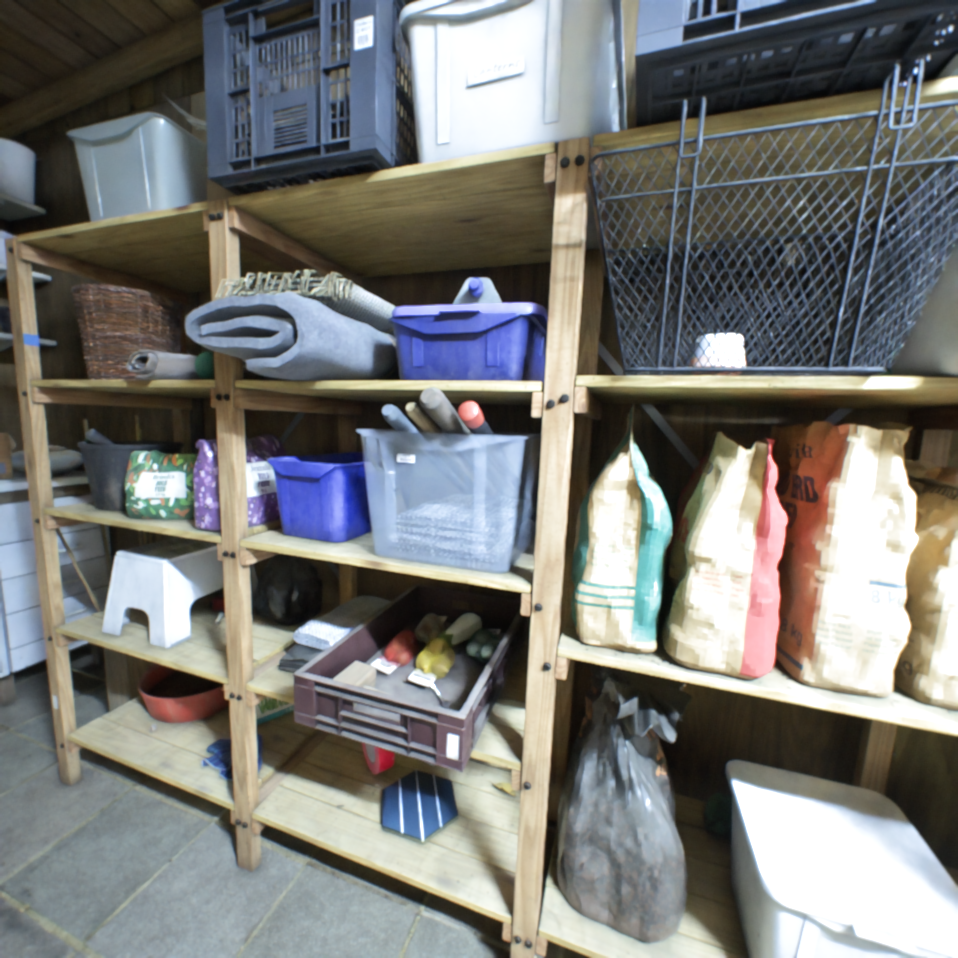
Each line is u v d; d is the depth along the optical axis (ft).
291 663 3.797
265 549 3.402
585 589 2.676
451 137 2.581
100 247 4.017
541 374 3.343
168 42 5.191
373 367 3.233
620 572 2.637
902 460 2.201
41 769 4.923
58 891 3.671
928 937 2.215
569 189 2.374
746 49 1.763
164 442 4.988
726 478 2.384
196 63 5.292
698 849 3.634
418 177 2.690
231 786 4.079
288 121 2.756
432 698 3.484
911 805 3.780
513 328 2.650
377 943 3.409
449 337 2.784
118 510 4.314
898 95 1.902
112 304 4.032
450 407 2.609
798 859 2.629
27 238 3.893
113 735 4.655
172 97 5.470
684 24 1.778
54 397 4.263
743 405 3.558
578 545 2.798
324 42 2.606
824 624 2.291
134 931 3.411
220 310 2.718
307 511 3.498
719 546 2.388
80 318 4.083
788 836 2.780
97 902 3.604
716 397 2.890
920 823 3.774
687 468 4.050
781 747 4.067
